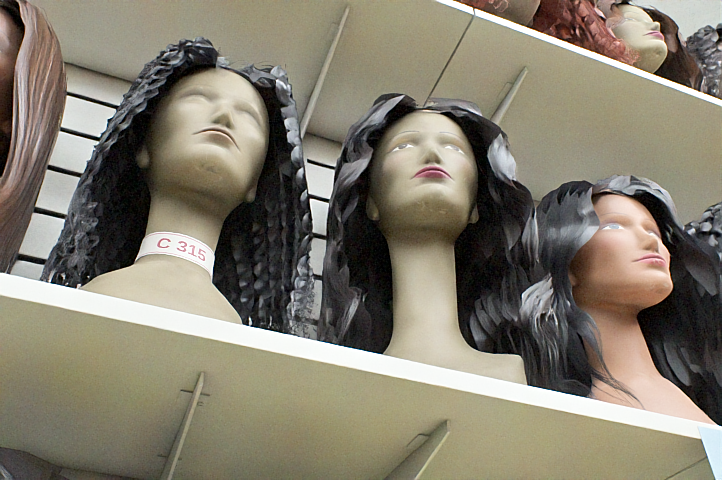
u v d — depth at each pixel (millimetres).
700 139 1137
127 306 494
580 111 1098
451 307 765
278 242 800
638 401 696
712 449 612
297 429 613
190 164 696
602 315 901
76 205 623
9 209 643
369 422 600
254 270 838
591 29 1212
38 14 762
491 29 989
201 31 999
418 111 887
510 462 661
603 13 1321
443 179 777
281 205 825
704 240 1020
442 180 776
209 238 743
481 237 915
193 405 544
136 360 527
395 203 804
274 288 768
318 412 588
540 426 601
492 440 624
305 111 1102
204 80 772
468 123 892
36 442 645
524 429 606
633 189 940
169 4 967
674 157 1169
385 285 931
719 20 1873
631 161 1177
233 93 772
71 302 480
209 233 747
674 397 787
